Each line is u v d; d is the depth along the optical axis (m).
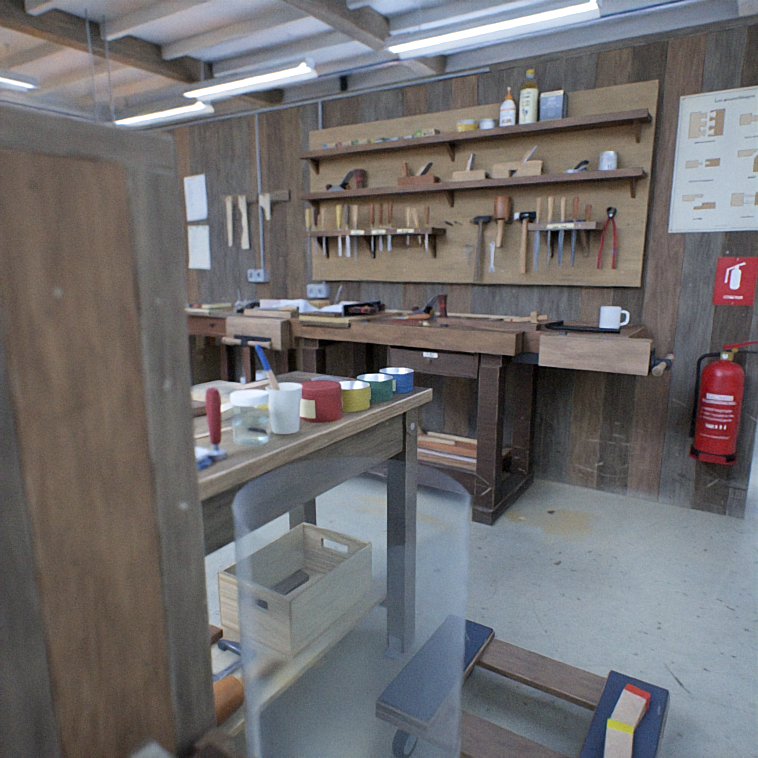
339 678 1.643
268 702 1.326
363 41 4.504
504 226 2.944
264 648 1.494
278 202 3.744
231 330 3.076
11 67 5.402
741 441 2.587
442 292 3.238
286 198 3.676
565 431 3.005
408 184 3.086
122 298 0.669
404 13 4.478
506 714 1.512
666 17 4.453
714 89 2.412
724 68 2.382
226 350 4.112
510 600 2.016
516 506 2.782
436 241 3.159
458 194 3.045
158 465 0.736
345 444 1.375
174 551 0.773
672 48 2.464
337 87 6.051
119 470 0.690
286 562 1.788
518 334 2.382
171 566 0.772
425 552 2.347
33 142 0.569
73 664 0.668
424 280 3.239
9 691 0.609
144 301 0.693
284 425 1.204
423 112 3.110
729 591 2.069
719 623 1.887
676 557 2.305
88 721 0.692
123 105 7.135
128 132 0.652
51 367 0.609
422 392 1.591
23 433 0.592
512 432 2.959
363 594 1.707
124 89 6.339
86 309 0.634
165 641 0.777
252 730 1.462
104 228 0.641
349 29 4.269
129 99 6.868
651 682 1.625
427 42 4.278
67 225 0.606
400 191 3.079
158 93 6.622
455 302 3.206
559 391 2.984
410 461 1.638
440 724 1.321
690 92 2.458
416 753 1.393
